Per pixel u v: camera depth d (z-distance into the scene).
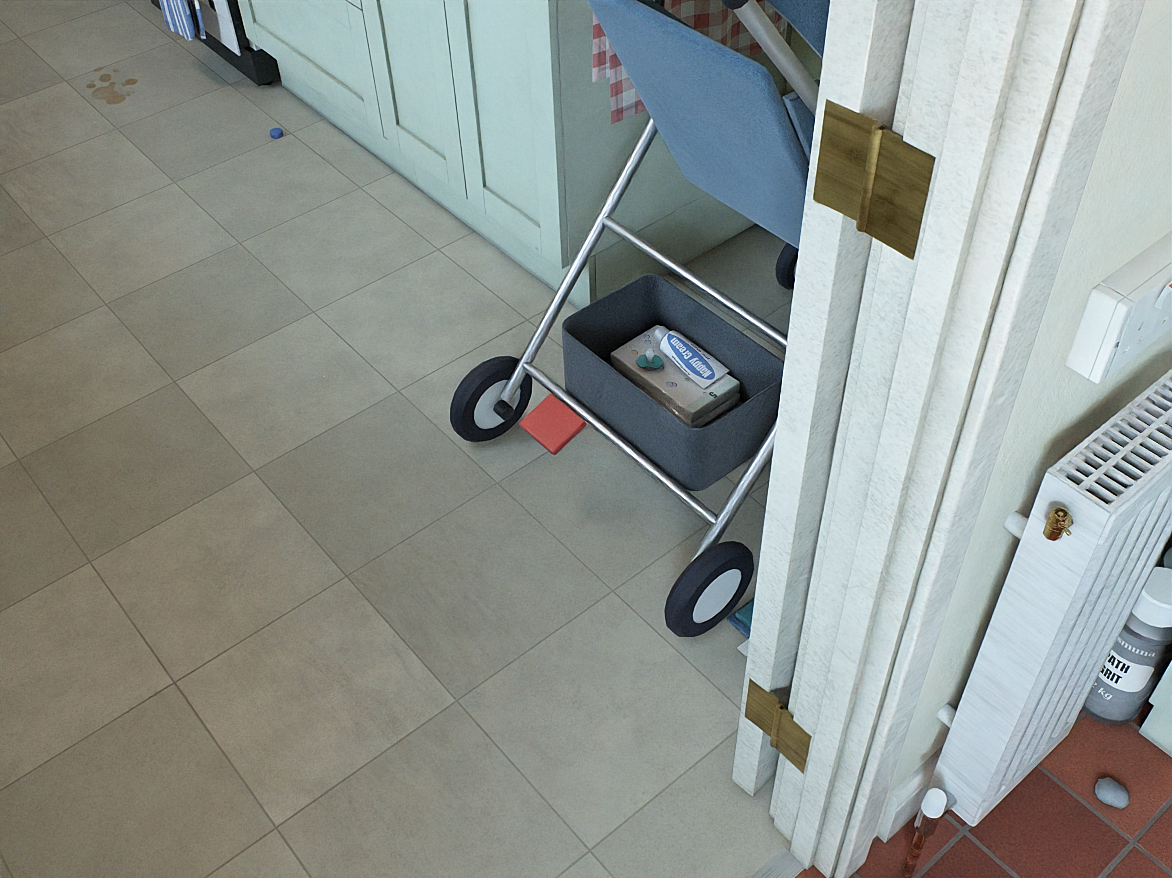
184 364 2.300
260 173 2.744
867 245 1.006
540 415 1.961
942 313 0.888
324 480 2.082
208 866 1.605
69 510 2.050
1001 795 1.477
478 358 2.289
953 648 1.330
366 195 2.672
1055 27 0.717
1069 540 1.100
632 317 2.034
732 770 1.681
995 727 1.332
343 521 2.016
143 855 1.618
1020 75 0.751
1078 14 0.709
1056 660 1.236
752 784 1.622
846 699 1.278
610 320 1.997
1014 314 0.862
